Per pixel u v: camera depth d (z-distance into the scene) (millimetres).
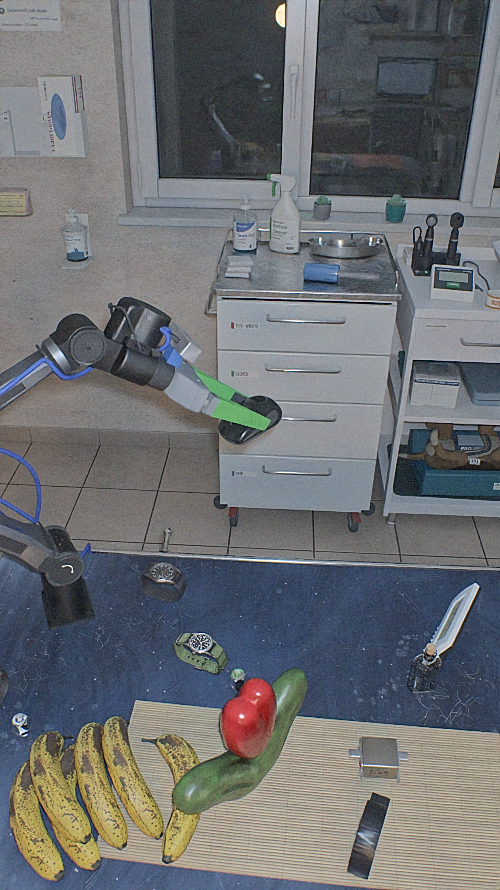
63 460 2830
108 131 2224
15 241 2452
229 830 849
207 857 821
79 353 908
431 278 2071
